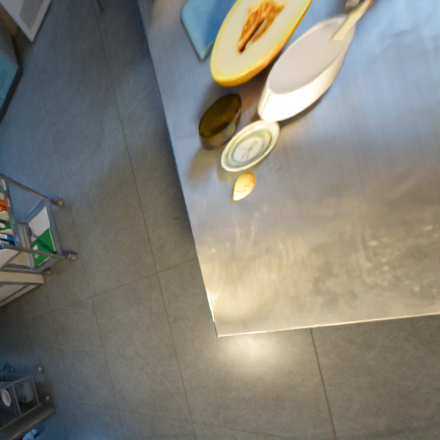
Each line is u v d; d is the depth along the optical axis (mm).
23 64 1904
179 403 1406
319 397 937
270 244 464
